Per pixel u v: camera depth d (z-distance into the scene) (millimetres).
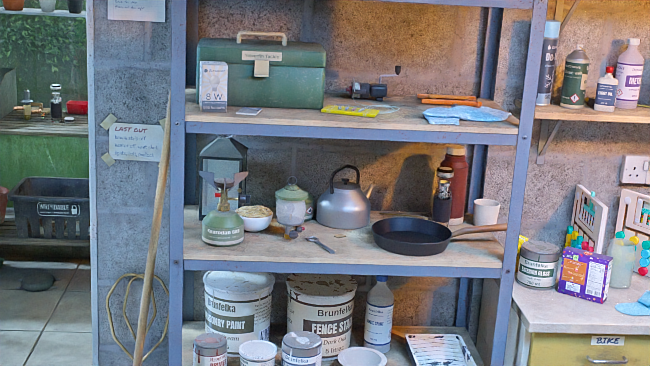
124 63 2519
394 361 2546
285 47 2286
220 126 2146
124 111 2559
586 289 2441
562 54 2606
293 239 2379
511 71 2609
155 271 2700
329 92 2546
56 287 4290
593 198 2574
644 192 2746
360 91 2418
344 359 2449
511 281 2313
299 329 2511
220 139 2466
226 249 2275
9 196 4128
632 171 2691
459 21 2555
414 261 2281
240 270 2253
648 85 2649
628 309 2394
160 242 2675
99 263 2680
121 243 2667
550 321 2296
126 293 2694
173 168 2163
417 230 2485
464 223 2600
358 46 2556
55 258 4665
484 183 2640
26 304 4090
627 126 2682
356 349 2487
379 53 2566
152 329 2751
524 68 2609
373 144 2639
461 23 2558
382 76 2439
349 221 2476
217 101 2171
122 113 2560
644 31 2604
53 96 4166
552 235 2763
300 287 2514
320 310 2472
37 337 3775
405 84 2597
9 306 4058
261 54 2231
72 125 4160
